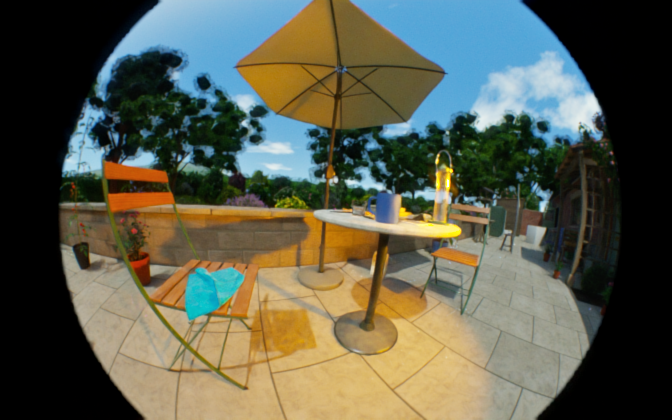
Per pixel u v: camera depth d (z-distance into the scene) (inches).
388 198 19.06
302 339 28.43
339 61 43.90
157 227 36.61
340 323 34.12
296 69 44.67
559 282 29.26
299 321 34.30
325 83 57.27
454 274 65.62
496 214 181.09
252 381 15.13
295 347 25.76
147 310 16.64
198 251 46.84
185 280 15.25
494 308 33.78
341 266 72.96
